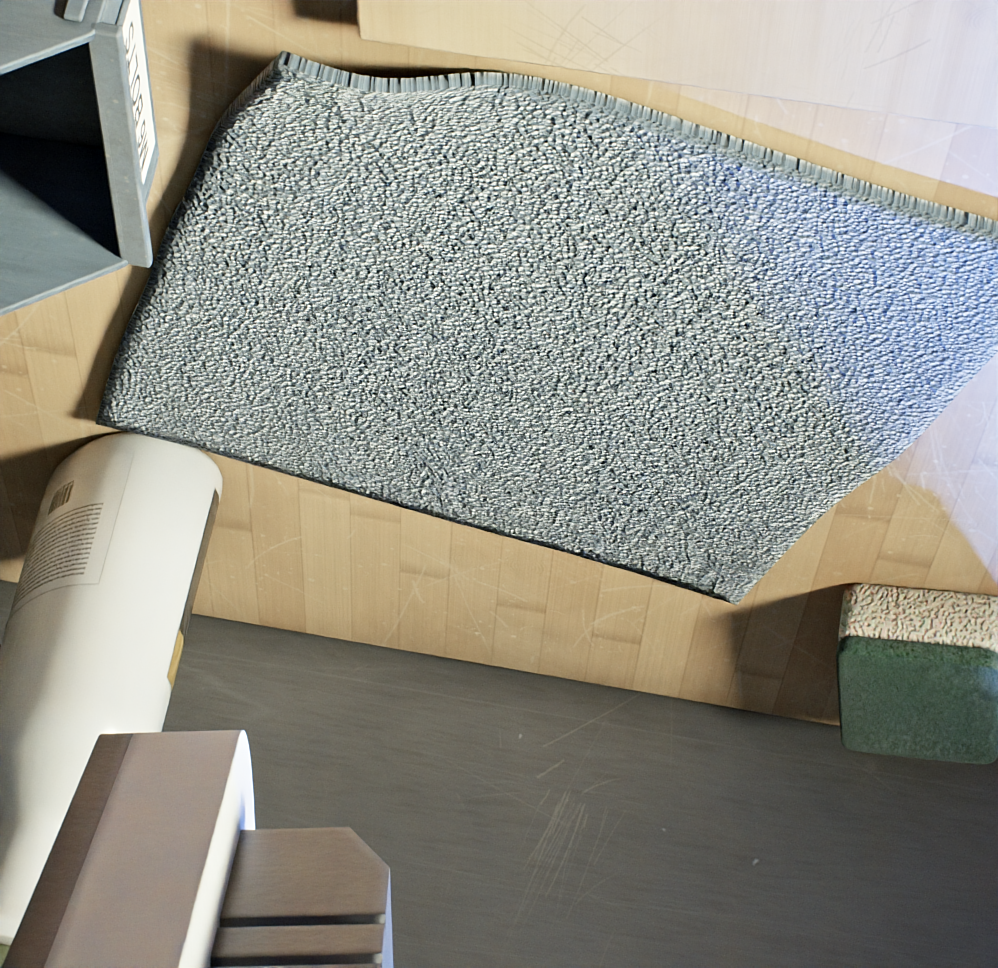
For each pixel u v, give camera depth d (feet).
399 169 2.904
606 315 3.088
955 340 3.001
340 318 3.192
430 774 3.909
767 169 2.788
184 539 3.496
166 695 3.443
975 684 3.526
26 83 2.489
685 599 3.692
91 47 2.224
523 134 2.807
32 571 3.547
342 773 3.905
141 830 0.375
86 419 3.543
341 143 2.874
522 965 3.778
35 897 0.353
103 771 0.399
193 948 0.346
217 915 0.375
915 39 2.520
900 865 3.869
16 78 2.485
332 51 2.771
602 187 2.866
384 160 2.893
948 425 3.189
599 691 3.981
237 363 3.318
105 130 2.324
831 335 3.036
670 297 3.033
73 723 3.340
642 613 3.751
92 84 2.473
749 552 3.508
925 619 3.517
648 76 2.636
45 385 3.483
